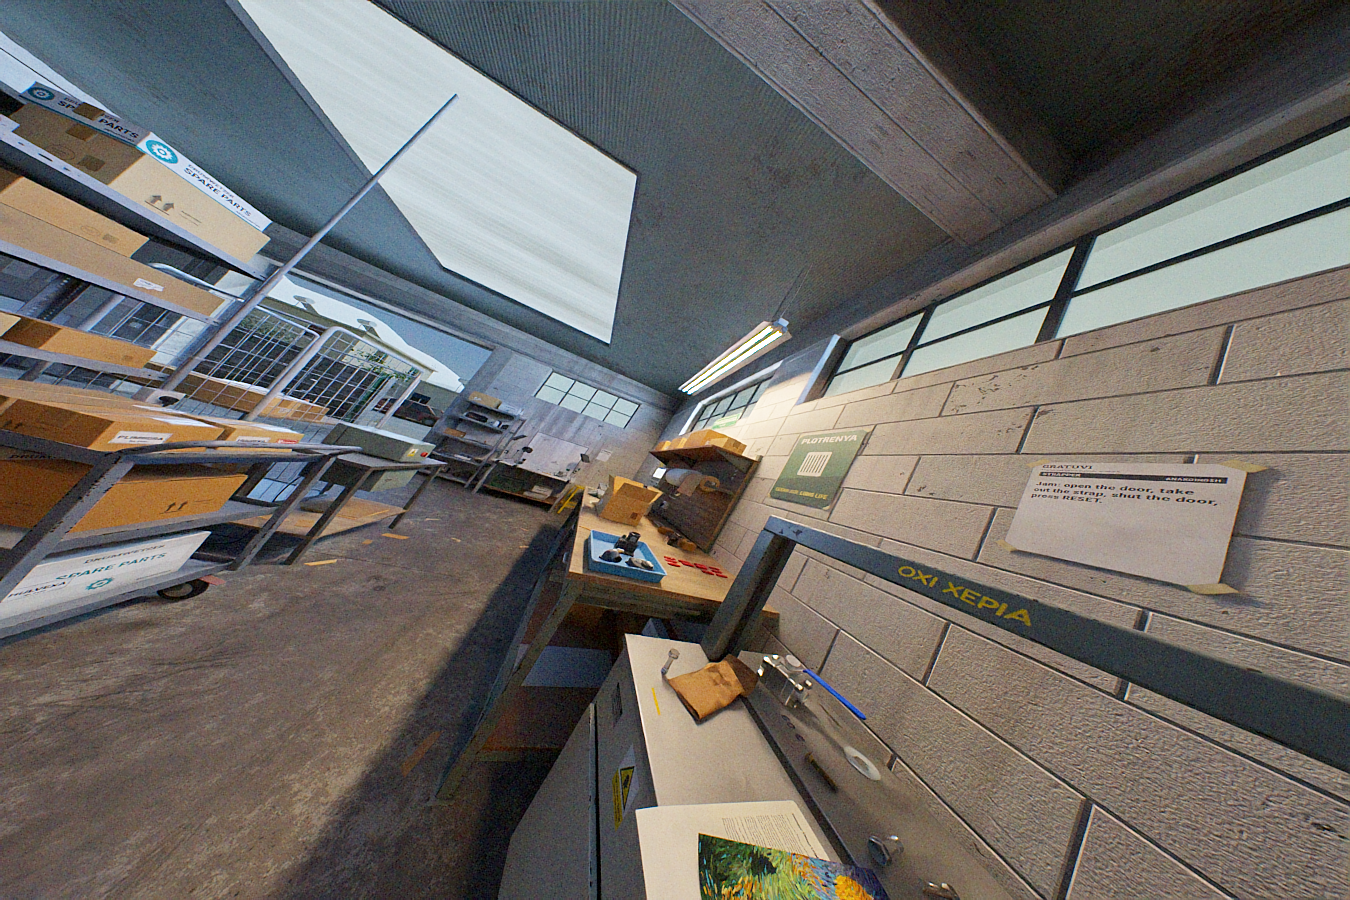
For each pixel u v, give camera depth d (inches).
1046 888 14.79
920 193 42.35
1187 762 13.78
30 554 23.68
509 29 45.39
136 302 130.79
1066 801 15.61
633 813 15.70
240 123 85.17
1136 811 14.09
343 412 251.72
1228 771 13.02
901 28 29.61
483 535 96.23
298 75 67.01
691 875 11.77
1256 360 18.47
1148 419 20.83
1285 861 11.43
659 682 22.39
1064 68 32.87
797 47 32.81
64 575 28.90
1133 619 16.96
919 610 25.63
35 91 31.07
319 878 21.28
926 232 53.30
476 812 27.57
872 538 32.93
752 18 31.82
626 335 135.13
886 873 14.12
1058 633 11.91
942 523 27.95
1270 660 13.55
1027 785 16.79
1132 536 18.52
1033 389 27.95
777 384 81.00
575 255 95.57
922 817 17.85
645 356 151.64
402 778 28.34
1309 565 13.99
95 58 79.56
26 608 27.94
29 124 31.16
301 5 53.48
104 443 26.17
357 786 26.77
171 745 25.64
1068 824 15.23
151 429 28.36
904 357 51.35
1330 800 11.39
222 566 41.02
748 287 80.86
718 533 60.97
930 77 31.99
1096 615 18.06
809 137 45.86
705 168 55.24
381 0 47.13
